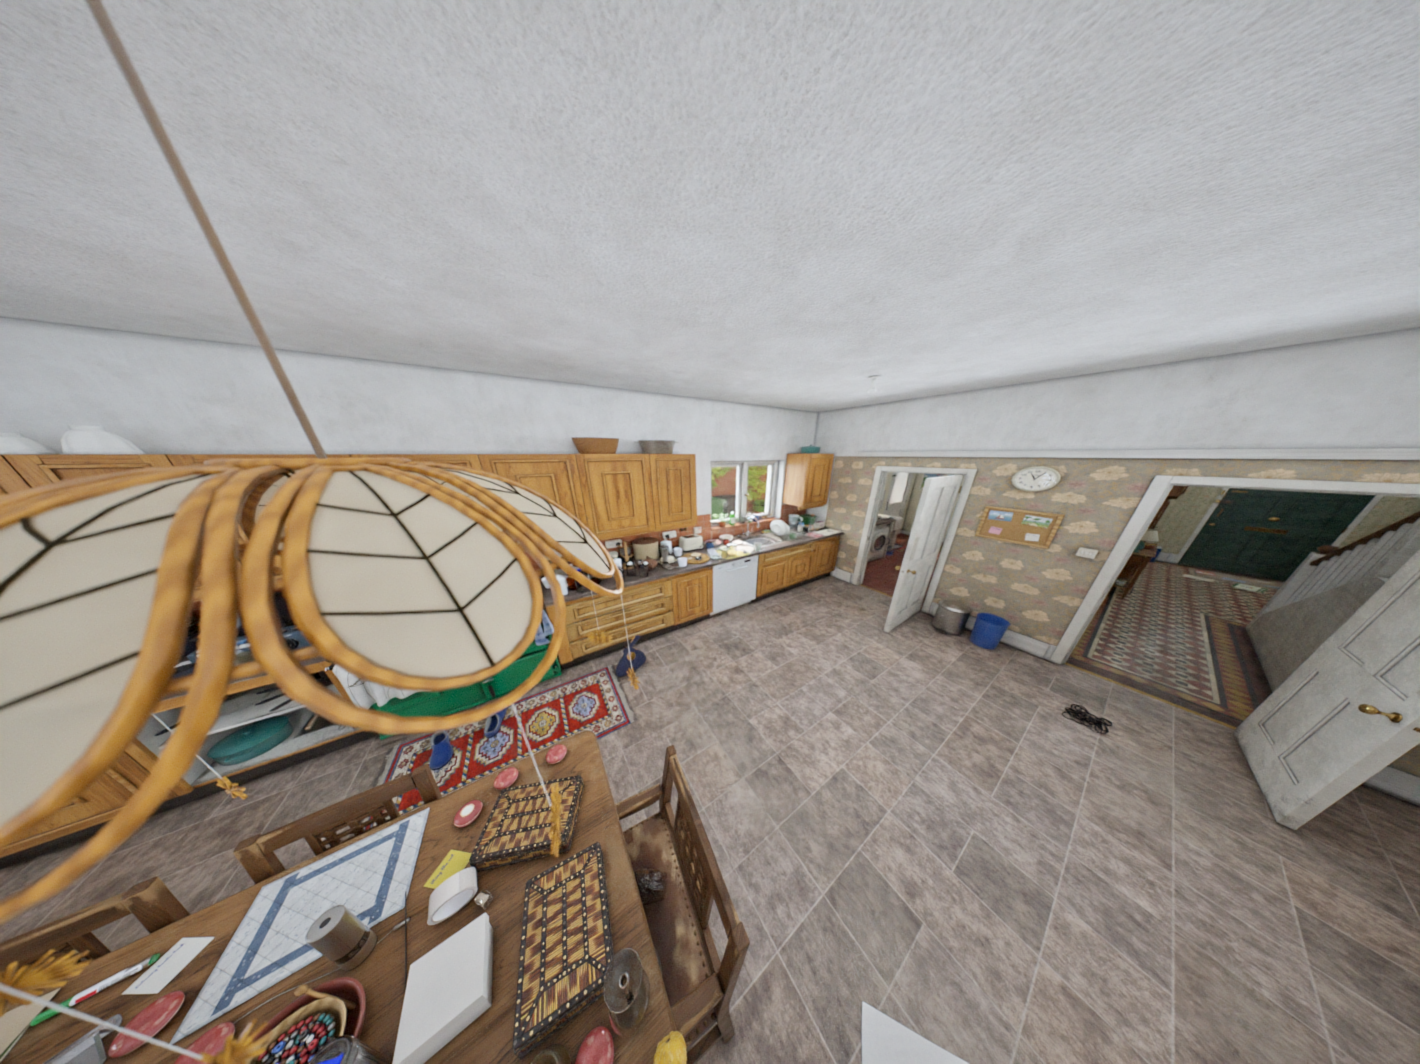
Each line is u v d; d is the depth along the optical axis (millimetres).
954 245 758
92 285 934
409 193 605
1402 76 419
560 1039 577
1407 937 1046
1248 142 508
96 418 1312
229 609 139
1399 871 1211
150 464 1235
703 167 551
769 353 1573
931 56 397
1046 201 626
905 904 1124
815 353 1573
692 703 2029
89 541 137
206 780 1444
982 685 2185
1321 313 1129
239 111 460
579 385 2271
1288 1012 906
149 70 411
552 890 731
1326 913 1101
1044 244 755
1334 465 1443
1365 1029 879
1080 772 1588
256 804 1447
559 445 2326
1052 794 1486
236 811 1418
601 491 2284
